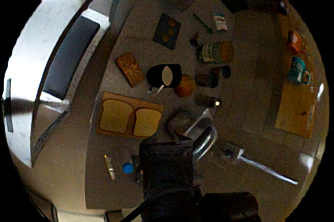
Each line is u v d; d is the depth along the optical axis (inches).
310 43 7.38
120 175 18.61
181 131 17.38
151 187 4.73
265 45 18.88
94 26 30.90
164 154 7.03
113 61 14.78
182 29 18.76
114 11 28.77
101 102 14.62
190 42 20.04
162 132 21.09
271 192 12.37
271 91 17.46
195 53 21.17
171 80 17.35
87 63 36.71
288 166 11.64
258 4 19.02
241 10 21.98
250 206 3.18
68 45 28.25
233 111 23.75
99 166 16.46
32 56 7.62
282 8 10.18
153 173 5.90
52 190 37.33
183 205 3.30
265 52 18.94
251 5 21.18
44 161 35.54
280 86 15.94
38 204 20.92
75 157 44.31
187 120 18.37
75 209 45.27
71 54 29.62
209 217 3.27
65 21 8.95
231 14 24.79
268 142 16.21
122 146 17.88
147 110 17.58
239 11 25.05
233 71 25.48
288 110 13.58
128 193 20.16
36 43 7.43
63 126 39.96
